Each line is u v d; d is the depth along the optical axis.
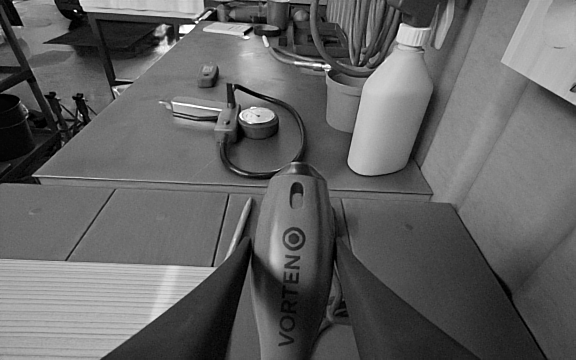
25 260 0.280
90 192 0.361
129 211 0.340
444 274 0.294
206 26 1.125
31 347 0.223
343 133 0.544
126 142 0.486
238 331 0.242
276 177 0.142
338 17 1.268
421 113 0.403
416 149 0.492
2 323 0.235
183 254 0.298
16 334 0.229
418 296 0.275
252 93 0.621
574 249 0.223
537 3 0.203
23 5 5.319
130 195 0.360
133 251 0.298
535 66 0.202
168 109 0.584
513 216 0.282
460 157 0.368
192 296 0.092
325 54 0.444
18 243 0.298
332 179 0.437
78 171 0.423
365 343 0.082
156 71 0.739
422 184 0.438
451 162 0.387
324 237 0.132
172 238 0.313
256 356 0.229
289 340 0.123
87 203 0.346
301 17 1.400
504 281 0.304
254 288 0.131
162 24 4.733
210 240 0.313
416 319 0.081
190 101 0.556
